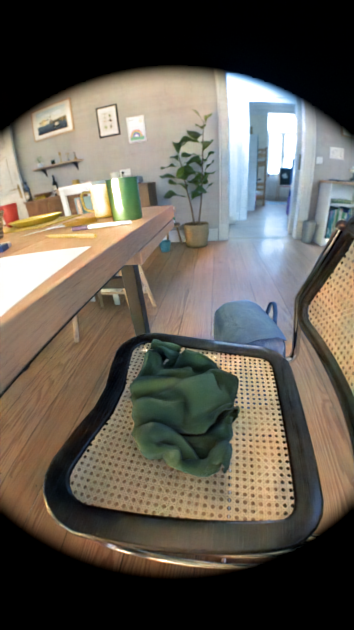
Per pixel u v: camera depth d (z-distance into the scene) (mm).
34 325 194
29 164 3051
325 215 2582
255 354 534
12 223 762
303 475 302
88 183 1322
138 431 321
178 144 2424
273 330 733
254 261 2408
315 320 413
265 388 456
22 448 821
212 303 1695
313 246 2765
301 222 2962
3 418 947
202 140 2393
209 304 1686
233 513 276
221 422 354
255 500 288
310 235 2848
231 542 241
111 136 2740
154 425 314
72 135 2774
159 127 2615
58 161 2993
